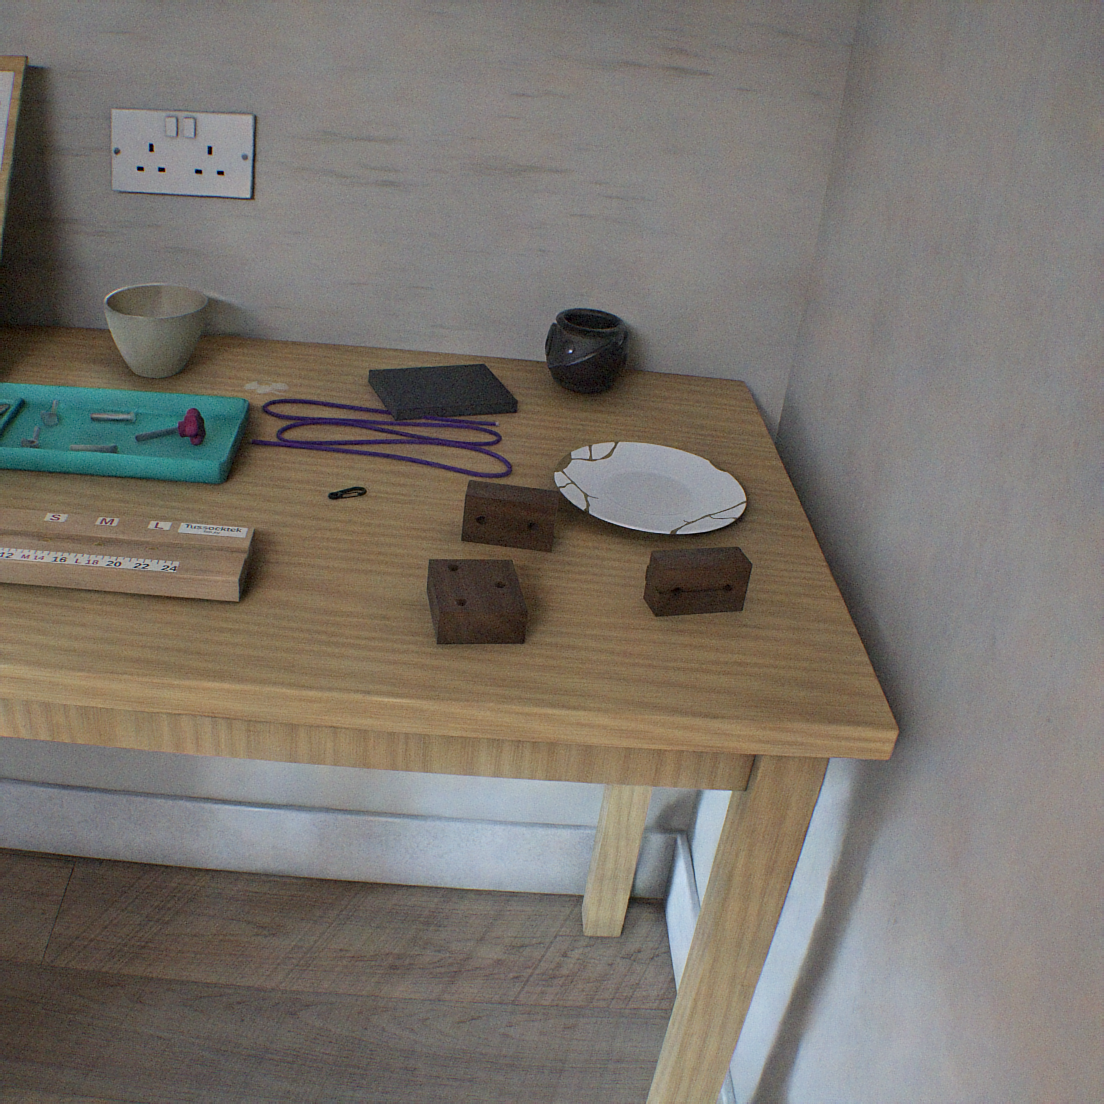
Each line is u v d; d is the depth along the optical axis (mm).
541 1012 1537
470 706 811
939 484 923
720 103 1207
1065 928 674
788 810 906
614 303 1312
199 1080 1383
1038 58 772
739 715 829
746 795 913
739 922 964
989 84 852
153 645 823
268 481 1036
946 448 914
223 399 1117
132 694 798
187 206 1240
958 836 836
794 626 932
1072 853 677
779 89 1200
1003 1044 729
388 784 1628
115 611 852
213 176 1217
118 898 1611
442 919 1656
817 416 1245
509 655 861
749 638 911
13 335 1254
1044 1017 683
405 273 1287
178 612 860
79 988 1472
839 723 833
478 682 830
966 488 873
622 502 1054
